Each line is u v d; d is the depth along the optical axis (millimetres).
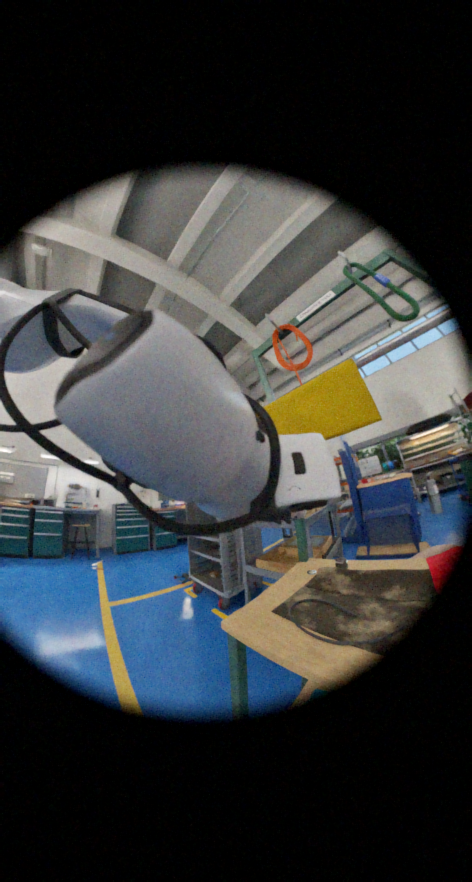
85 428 50
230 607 1059
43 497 2464
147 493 3943
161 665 502
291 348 6609
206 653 597
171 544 3103
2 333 89
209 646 652
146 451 56
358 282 324
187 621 909
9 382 2527
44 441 77
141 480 73
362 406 230
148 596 1260
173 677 430
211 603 1144
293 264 3471
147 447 55
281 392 7663
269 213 2226
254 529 1492
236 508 103
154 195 1797
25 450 2512
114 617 882
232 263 3651
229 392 69
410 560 221
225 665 501
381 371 3978
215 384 62
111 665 450
